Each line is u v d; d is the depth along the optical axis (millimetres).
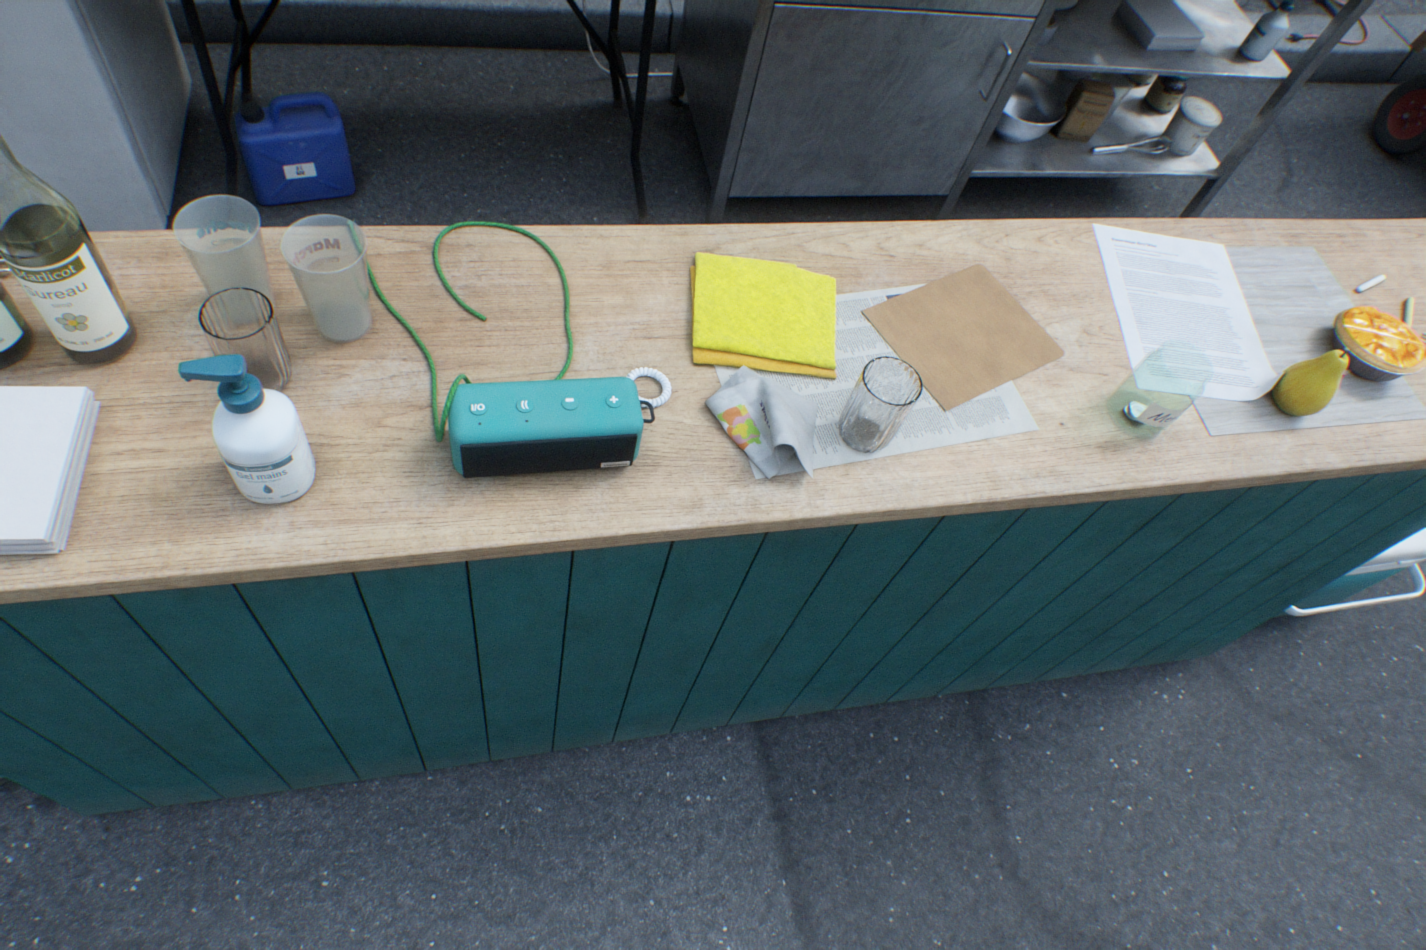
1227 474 1089
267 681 1115
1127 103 2752
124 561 821
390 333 1001
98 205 2023
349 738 1365
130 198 2025
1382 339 1195
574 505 925
